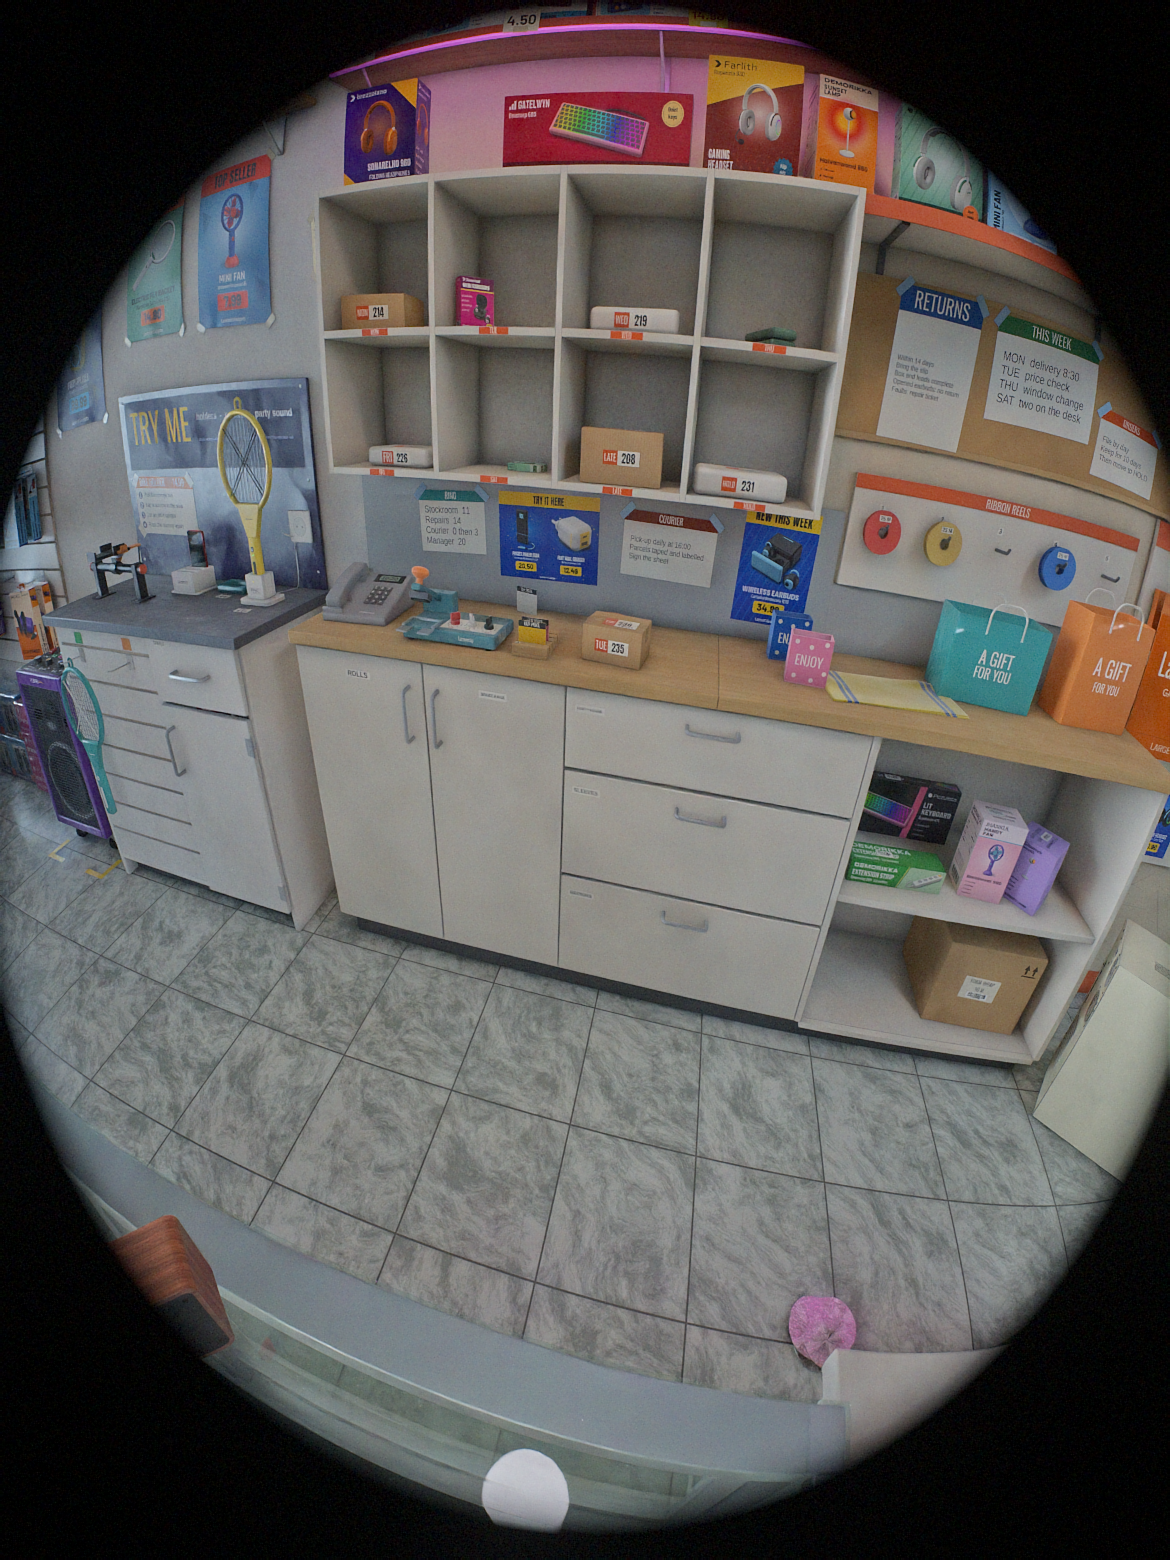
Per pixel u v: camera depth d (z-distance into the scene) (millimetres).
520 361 1398
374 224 1303
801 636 1268
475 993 1700
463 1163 1297
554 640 1377
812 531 1419
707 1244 1186
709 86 946
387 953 1796
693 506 1456
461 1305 1058
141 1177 343
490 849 1546
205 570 1707
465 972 1761
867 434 1303
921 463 1309
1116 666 1178
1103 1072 1244
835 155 958
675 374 1342
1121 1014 1192
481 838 1537
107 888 1879
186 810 1728
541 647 1318
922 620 1443
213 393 1571
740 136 975
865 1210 1245
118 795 1787
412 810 1549
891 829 1599
